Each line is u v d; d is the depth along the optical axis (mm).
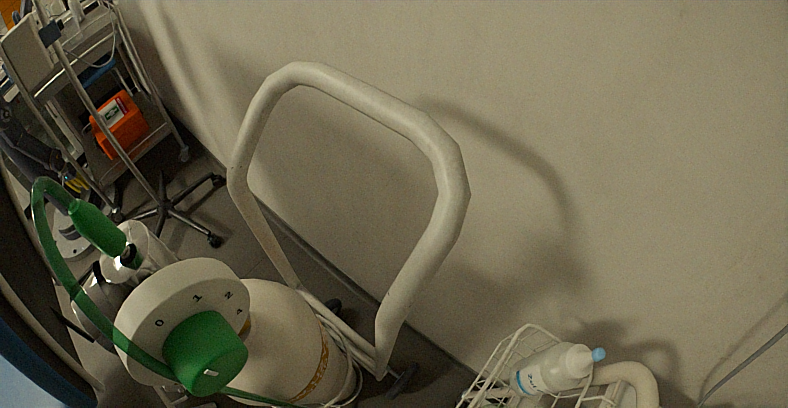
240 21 476
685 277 238
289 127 632
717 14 101
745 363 147
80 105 1612
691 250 219
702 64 132
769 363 162
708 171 170
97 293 110
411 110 209
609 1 157
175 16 650
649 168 215
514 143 308
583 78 213
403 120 209
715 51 118
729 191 161
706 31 115
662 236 240
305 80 244
